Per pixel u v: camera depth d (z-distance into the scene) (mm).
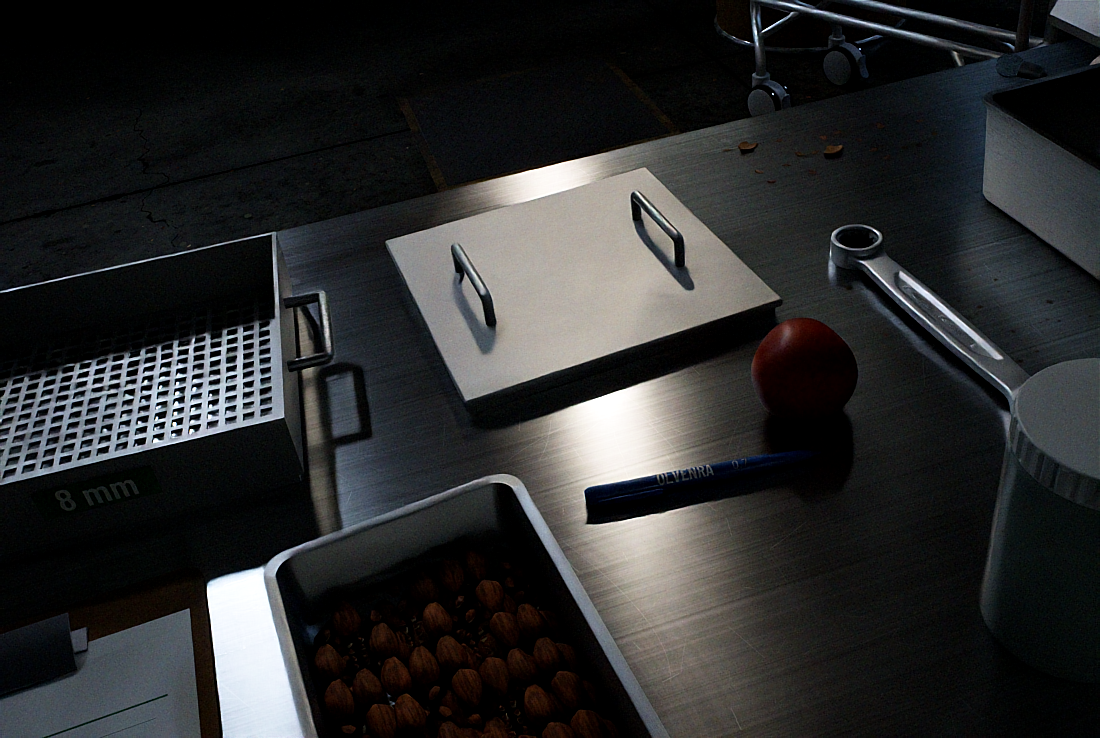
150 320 826
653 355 737
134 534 653
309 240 921
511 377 711
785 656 531
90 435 737
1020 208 804
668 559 589
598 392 712
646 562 589
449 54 3338
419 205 949
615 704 489
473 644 531
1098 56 947
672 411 688
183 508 665
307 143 2926
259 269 836
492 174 2651
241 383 747
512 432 689
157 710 542
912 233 823
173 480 646
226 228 2585
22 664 565
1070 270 762
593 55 3196
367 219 940
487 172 2662
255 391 737
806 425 663
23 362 819
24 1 4321
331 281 863
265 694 547
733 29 3130
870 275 771
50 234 2664
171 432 714
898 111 991
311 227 939
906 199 865
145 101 3310
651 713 456
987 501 597
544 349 732
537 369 715
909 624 537
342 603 556
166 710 541
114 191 2821
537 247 840
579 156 2677
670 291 771
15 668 564
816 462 637
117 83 3463
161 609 597
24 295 802
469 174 2665
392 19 3660
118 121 3204
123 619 594
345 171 2761
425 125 2928
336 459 688
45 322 819
